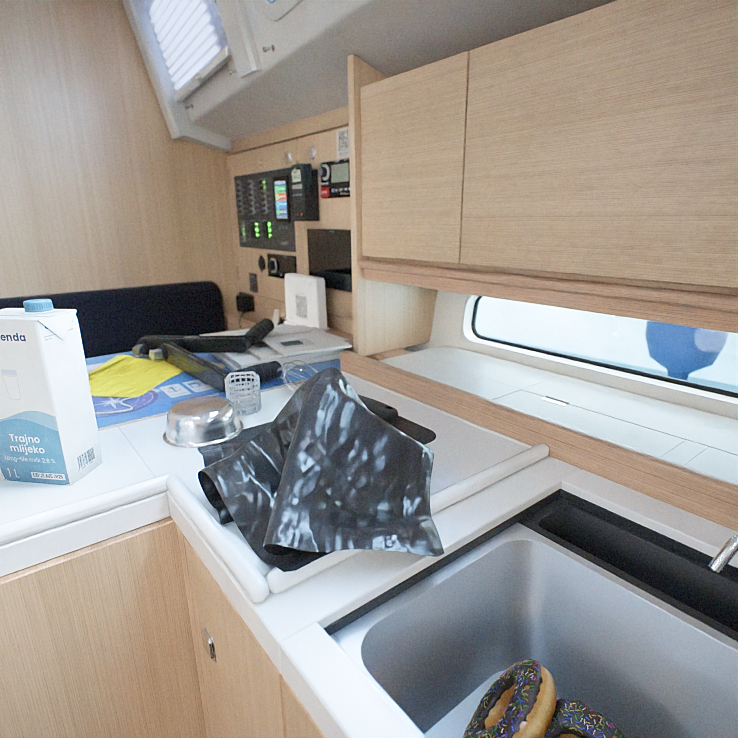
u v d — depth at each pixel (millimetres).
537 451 597
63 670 511
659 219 562
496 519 496
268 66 1033
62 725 523
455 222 797
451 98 758
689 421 705
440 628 452
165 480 543
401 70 916
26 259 1406
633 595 421
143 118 1506
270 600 391
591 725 417
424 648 443
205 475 542
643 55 544
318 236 1310
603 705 466
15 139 1333
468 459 613
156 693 584
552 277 702
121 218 1530
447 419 734
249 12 1006
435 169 809
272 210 1498
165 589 561
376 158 916
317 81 1043
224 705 530
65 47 1354
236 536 470
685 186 536
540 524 526
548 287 676
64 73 1366
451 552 460
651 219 569
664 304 578
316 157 1272
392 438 501
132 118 1489
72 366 557
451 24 746
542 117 649
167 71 1460
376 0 730
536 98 651
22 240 1391
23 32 1295
